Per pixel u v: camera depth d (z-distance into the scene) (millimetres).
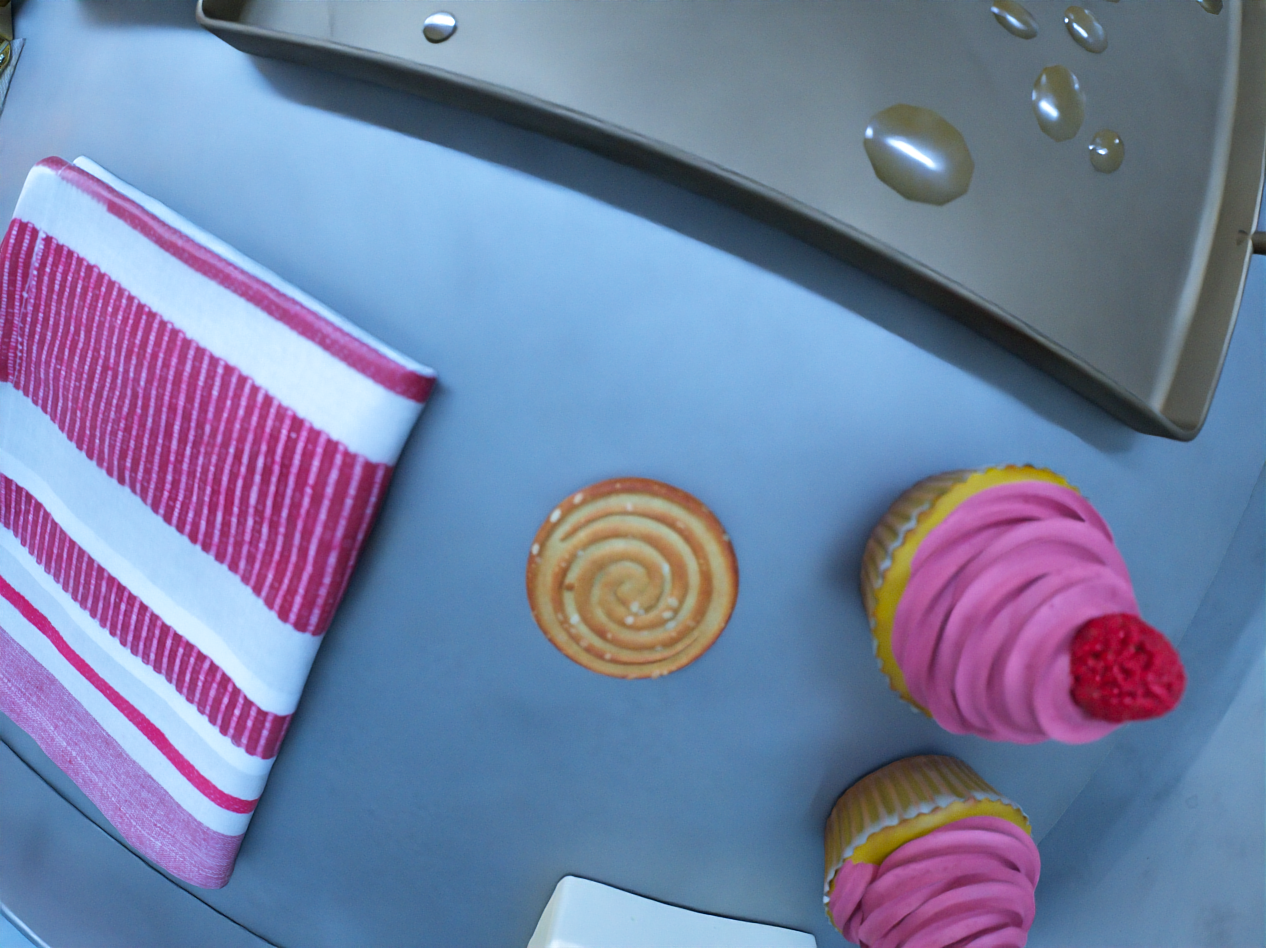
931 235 132
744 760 163
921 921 112
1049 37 118
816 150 131
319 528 144
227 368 143
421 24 134
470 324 149
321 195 147
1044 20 117
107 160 150
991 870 114
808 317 141
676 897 174
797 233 131
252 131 145
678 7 128
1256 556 210
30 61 146
